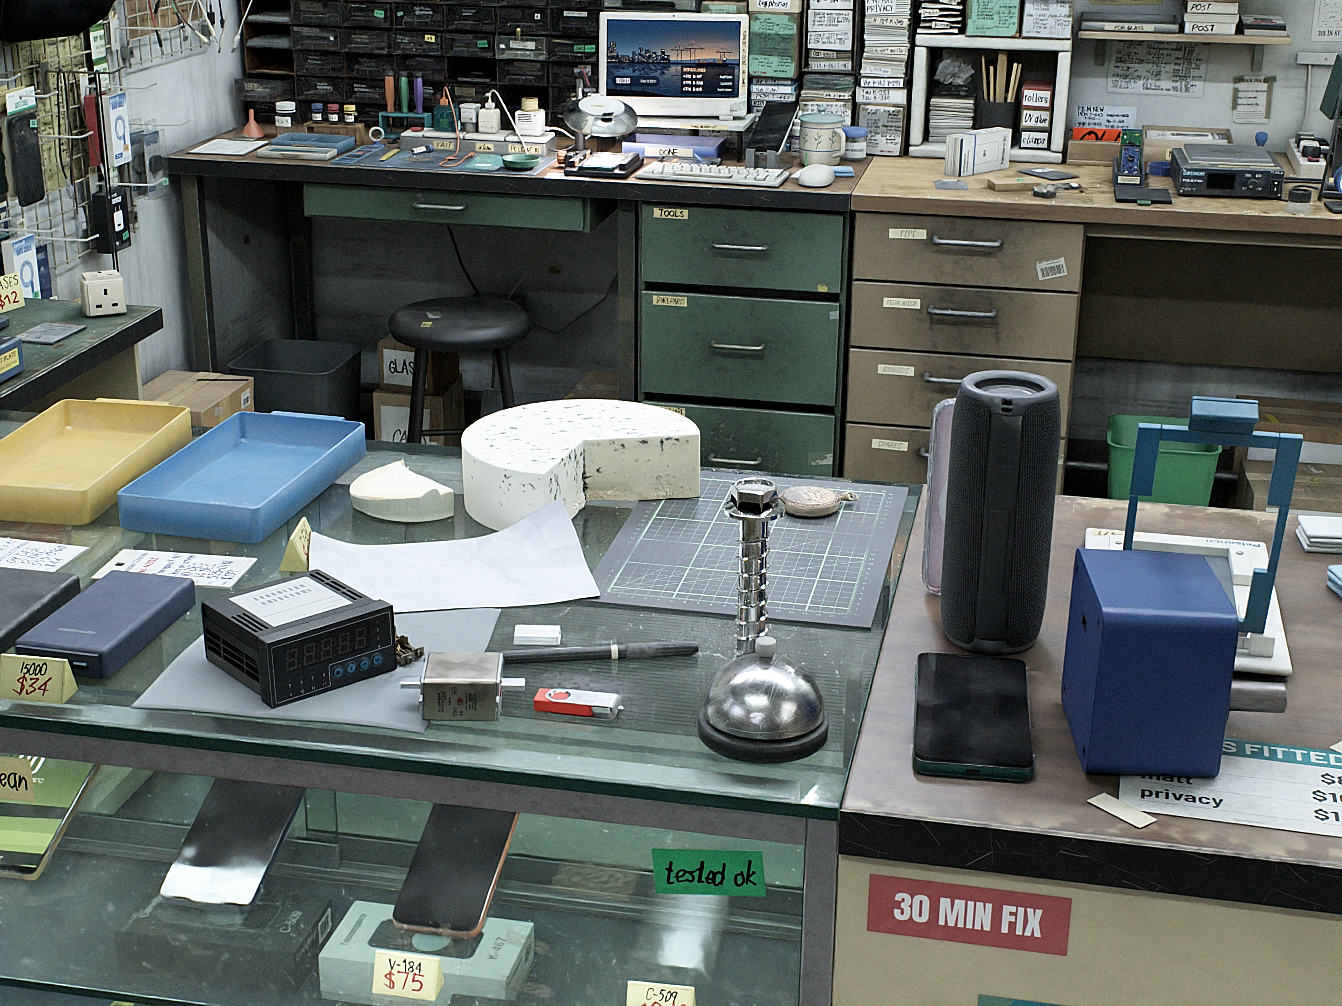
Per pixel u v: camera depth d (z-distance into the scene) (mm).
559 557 1504
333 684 1285
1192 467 3775
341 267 4619
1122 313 4221
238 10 4241
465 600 1424
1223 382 4281
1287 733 1246
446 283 4578
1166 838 1121
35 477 1656
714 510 1605
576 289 4516
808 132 3843
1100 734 1173
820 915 1182
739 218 3723
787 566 1493
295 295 4601
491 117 3968
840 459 3902
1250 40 3814
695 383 3859
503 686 1259
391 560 1498
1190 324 4200
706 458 3910
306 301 4600
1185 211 3525
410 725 1239
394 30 4164
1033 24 3845
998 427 1289
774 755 1196
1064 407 3713
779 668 1211
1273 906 1111
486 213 3825
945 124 4003
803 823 1162
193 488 1636
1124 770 1182
